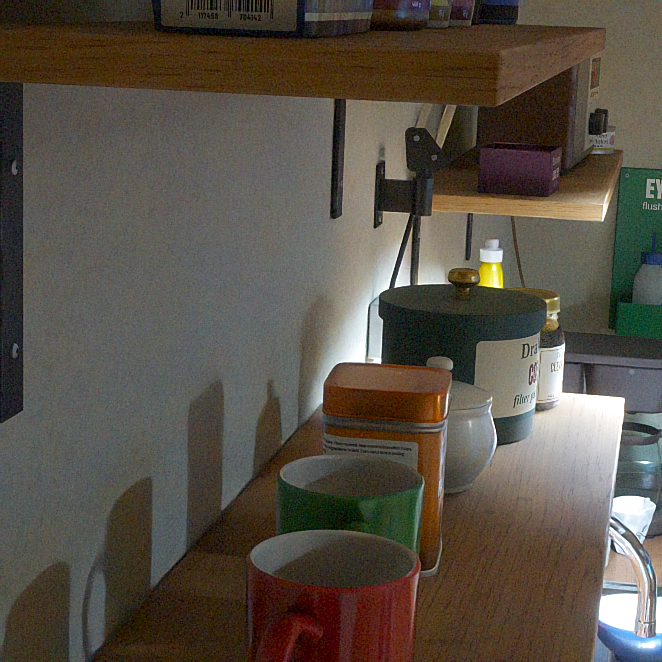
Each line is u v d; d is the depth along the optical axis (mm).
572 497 1153
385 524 825
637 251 3109
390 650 707
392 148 1672
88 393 811
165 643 866
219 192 1024
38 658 771
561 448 1280
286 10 585
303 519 828
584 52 1062
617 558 2699
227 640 873
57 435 773
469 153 2257
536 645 883
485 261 2104
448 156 2119
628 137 3083
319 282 1356
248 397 1142
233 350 1090
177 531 990
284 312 1235
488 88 543
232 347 1087
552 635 897
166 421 949
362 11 727
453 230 2233
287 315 1246
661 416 3173
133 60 566
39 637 770
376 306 1600
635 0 3033
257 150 1113
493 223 2779
